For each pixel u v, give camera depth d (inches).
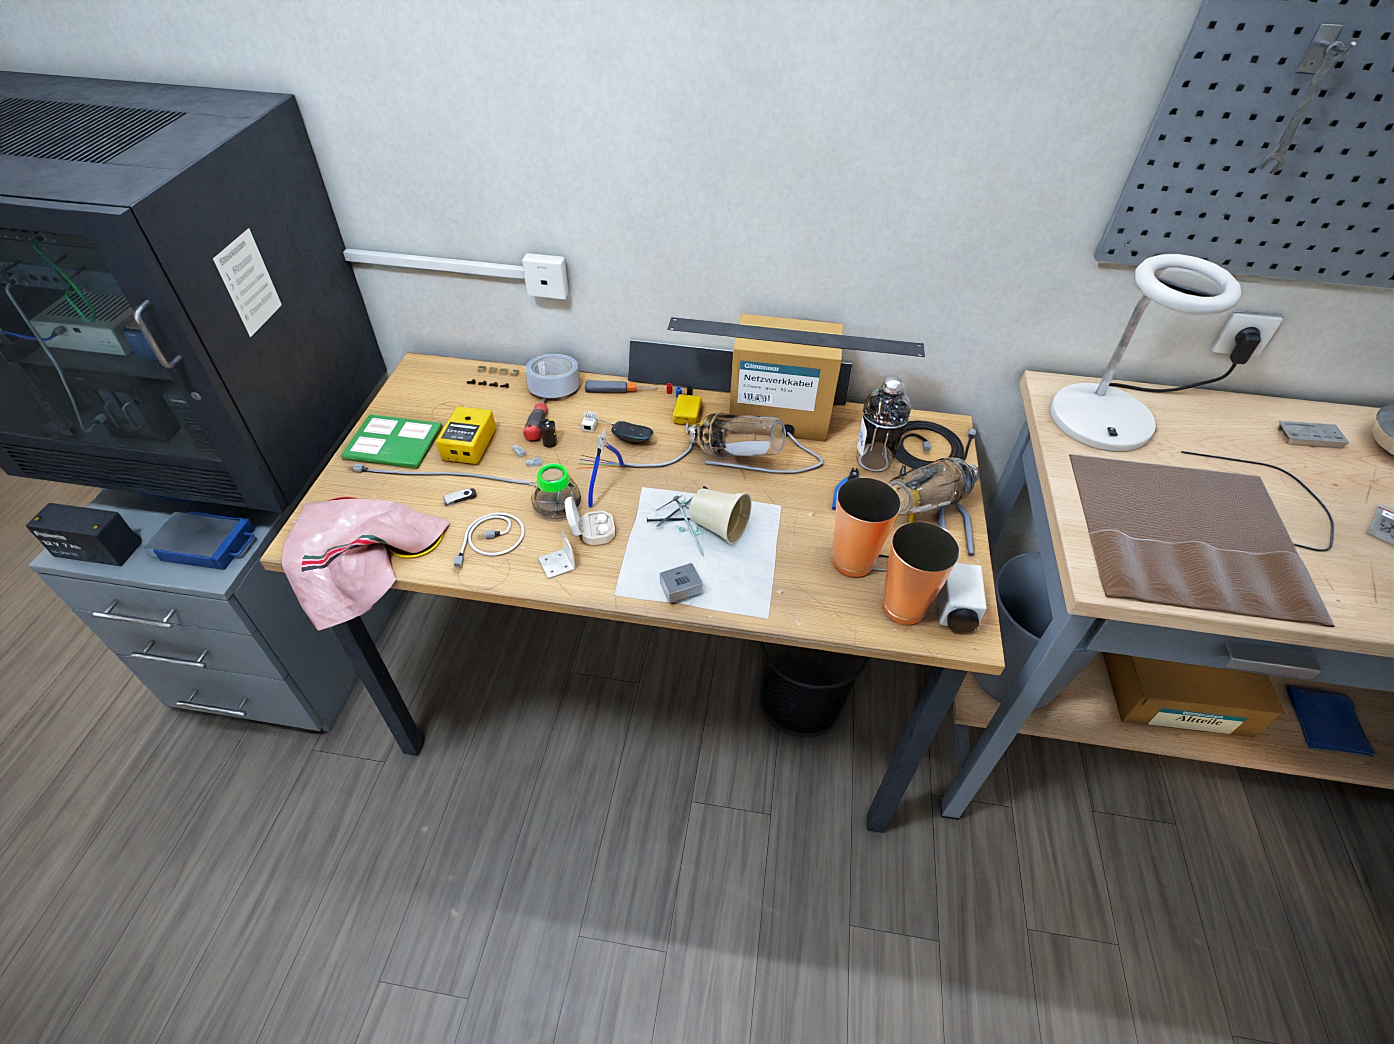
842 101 48.99
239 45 52.42
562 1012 60.67
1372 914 66.65
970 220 53.13
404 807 71.51
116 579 59.64
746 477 58.22
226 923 64.59
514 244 60.06
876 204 53.36
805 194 53.64
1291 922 66.10
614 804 72.05
